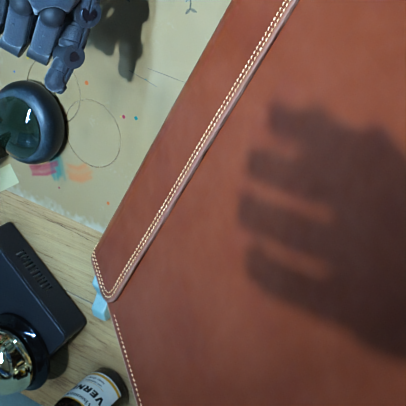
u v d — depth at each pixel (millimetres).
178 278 551
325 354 419
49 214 807
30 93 747
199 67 560
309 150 451
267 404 453
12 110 745
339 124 433
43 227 817
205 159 542
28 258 819
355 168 418
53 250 816
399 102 398
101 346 809
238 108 517
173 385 539
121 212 631
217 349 501
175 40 675
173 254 561
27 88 751
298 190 455
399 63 402
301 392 430
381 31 416
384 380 382
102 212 766
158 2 675
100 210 766
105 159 748
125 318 608
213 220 524
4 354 779
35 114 742
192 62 670
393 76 404
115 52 713
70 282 813
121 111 725
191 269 539
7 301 817
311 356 427
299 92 466
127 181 739
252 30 511
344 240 418
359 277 405
